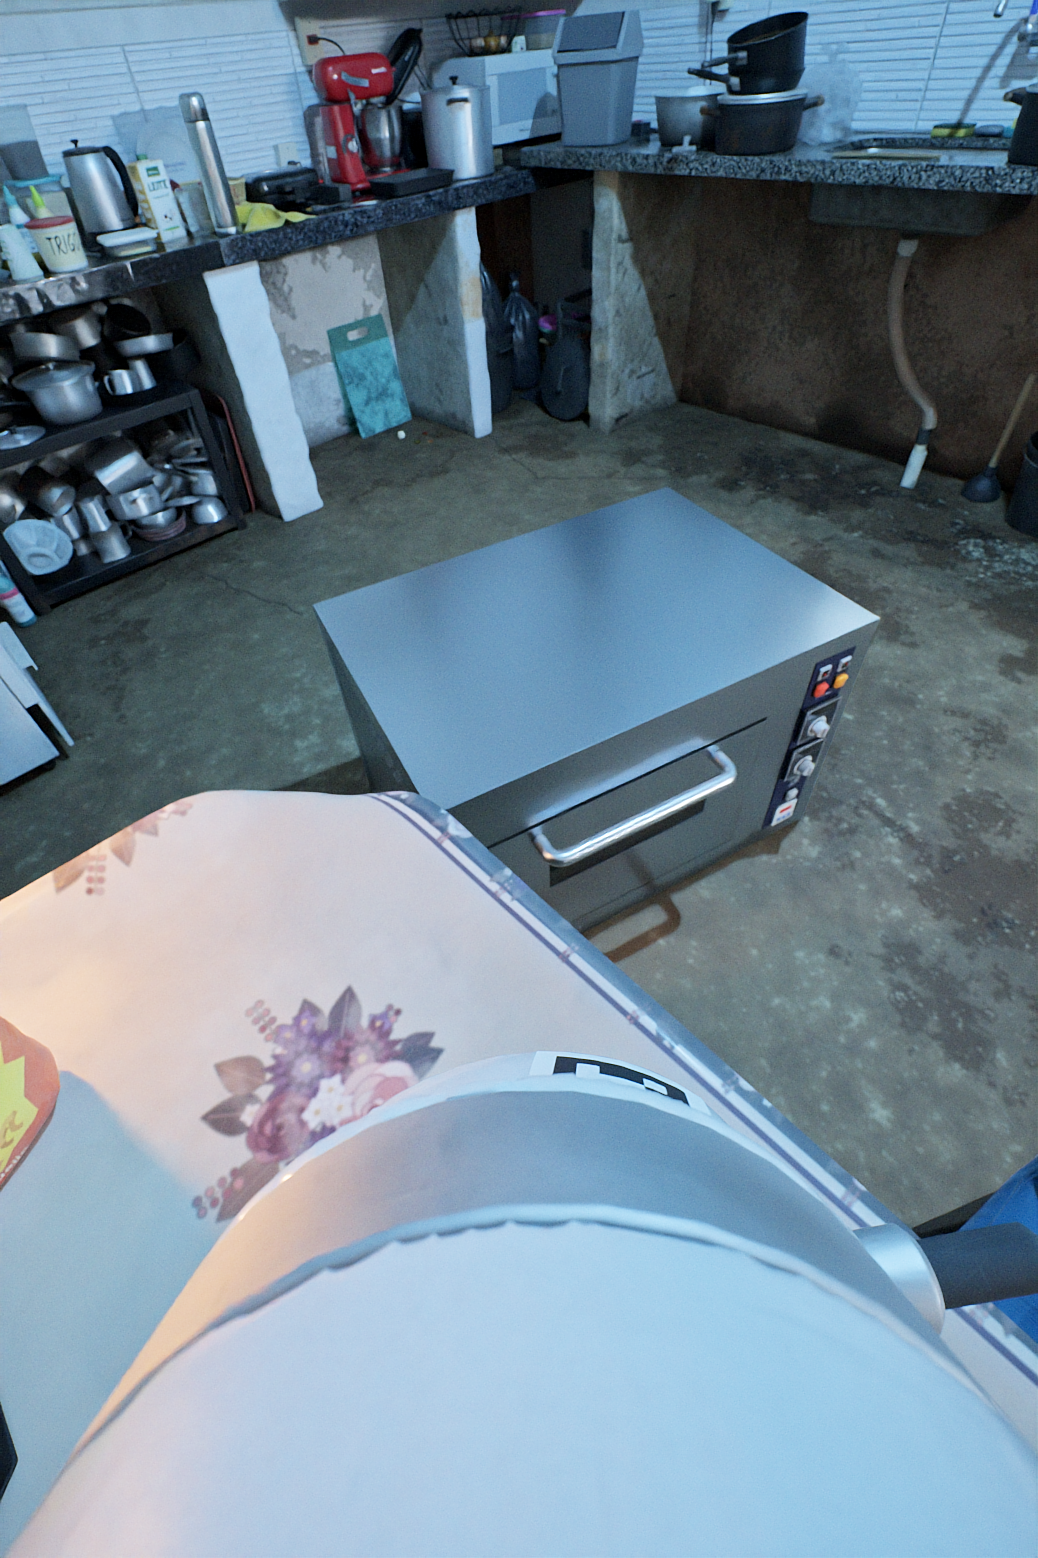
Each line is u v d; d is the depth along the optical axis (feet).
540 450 9.922
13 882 5.254
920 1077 3.855
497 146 10.189
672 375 10.442
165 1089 1.524
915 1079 3.849
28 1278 1.303
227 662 6.975
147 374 7.635
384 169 8.479
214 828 1.993
